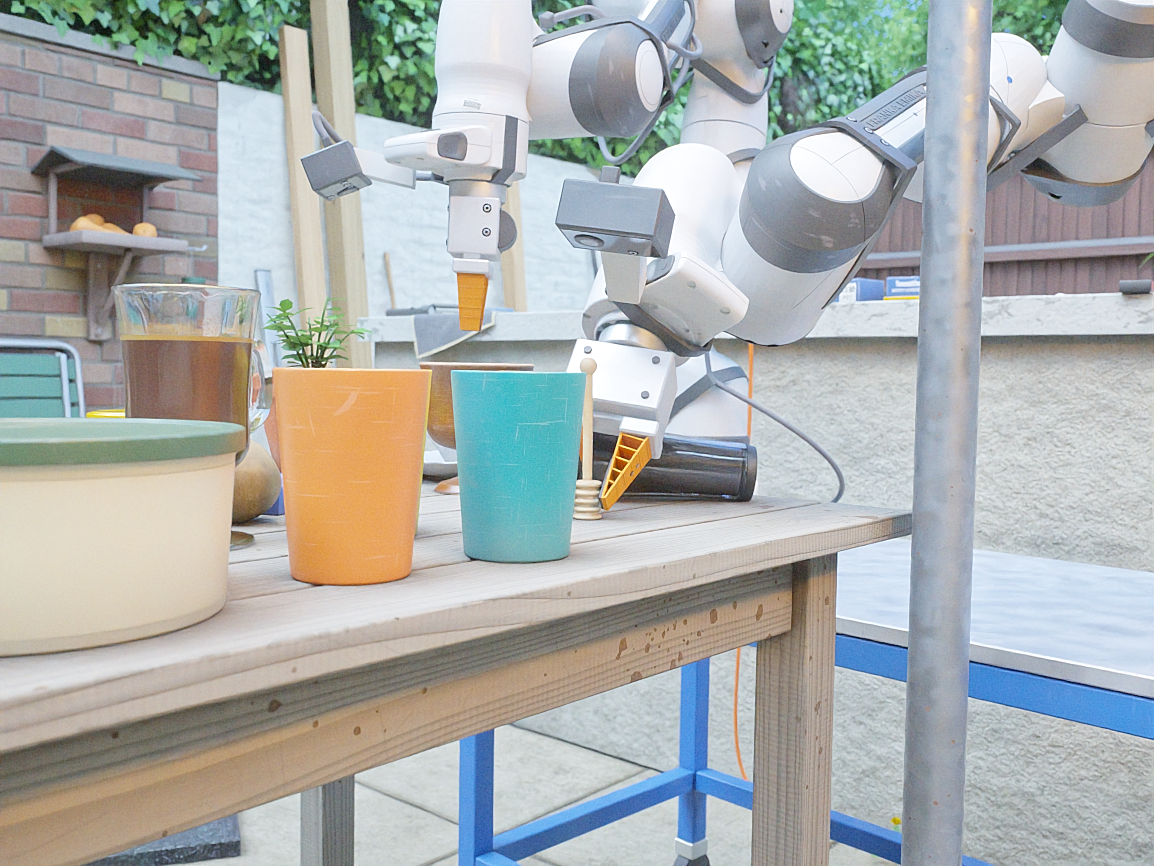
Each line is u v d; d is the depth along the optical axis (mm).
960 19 736
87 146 3539
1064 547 1718
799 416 2018
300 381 495
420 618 455
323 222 4243
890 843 1451
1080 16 919
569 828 1500
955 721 762
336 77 4141
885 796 1928
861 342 1933
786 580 781
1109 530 1672
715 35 1310
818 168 742
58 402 3413
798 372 2017
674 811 2044
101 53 3550
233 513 683
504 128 962
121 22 3719
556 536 577
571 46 998
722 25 1298
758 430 2076
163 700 370
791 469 2032
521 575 538
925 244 759
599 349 781
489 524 569
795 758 794
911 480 1879
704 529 706
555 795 2116
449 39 959
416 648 454
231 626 423
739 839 1927
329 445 495
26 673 355
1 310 3367
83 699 349
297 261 4043
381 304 4471
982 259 754
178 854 1797
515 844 1430
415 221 4586
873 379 1920
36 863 390
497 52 952
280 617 439
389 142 950
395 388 502
